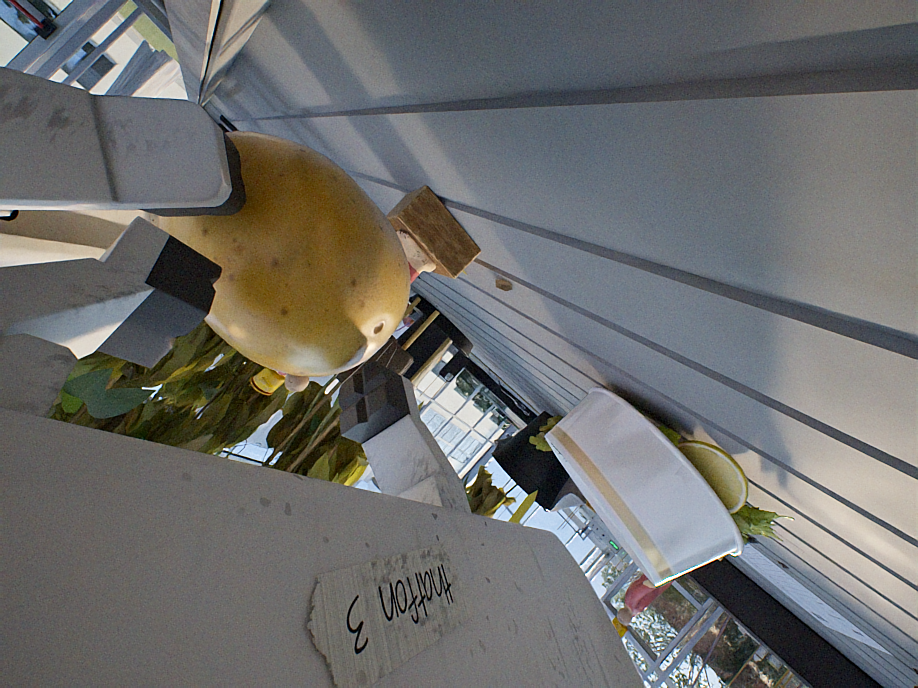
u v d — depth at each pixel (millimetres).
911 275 70
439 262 250
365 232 90
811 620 487
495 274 279
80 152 59
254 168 84
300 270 82
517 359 568
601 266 152
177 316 58
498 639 59
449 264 252
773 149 70
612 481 233
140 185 64
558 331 277
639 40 72
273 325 84
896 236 66
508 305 336
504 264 244
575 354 293
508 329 421
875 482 131
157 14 2561
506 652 59
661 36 68
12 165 54
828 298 86
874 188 63
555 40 85
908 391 91
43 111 56
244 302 82
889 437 108
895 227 65
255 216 81
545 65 93
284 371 97
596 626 96
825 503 175
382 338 108
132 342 59
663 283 130
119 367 437
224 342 489
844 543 198
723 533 219
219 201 70
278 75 282
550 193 137
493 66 106
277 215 81
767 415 150
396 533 53
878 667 405
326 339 91
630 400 282
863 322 89
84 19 2410
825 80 58
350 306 90
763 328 111
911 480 116
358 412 97
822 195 70
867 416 108
